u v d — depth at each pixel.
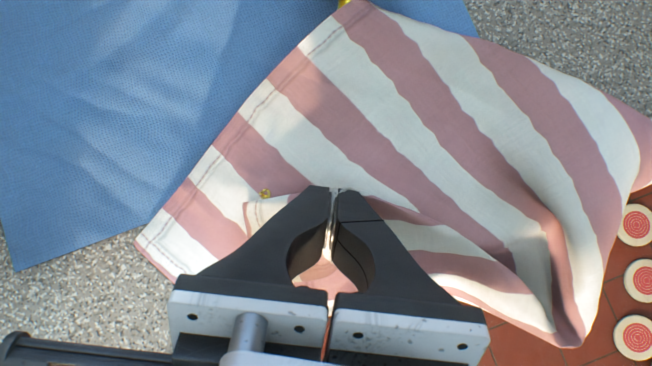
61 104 0.246
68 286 0.233
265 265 0.153
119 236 0.237
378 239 0.171
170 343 0.230
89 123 0.245
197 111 0.246
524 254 0.265
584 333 0.254
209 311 0.128
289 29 0.253
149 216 0.238
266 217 0.215
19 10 0.253
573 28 0.255
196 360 0.128
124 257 0.235
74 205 0.238
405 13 0.254
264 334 0.125
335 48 0.219
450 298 0.151
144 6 0.254
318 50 0.220
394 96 0.228
